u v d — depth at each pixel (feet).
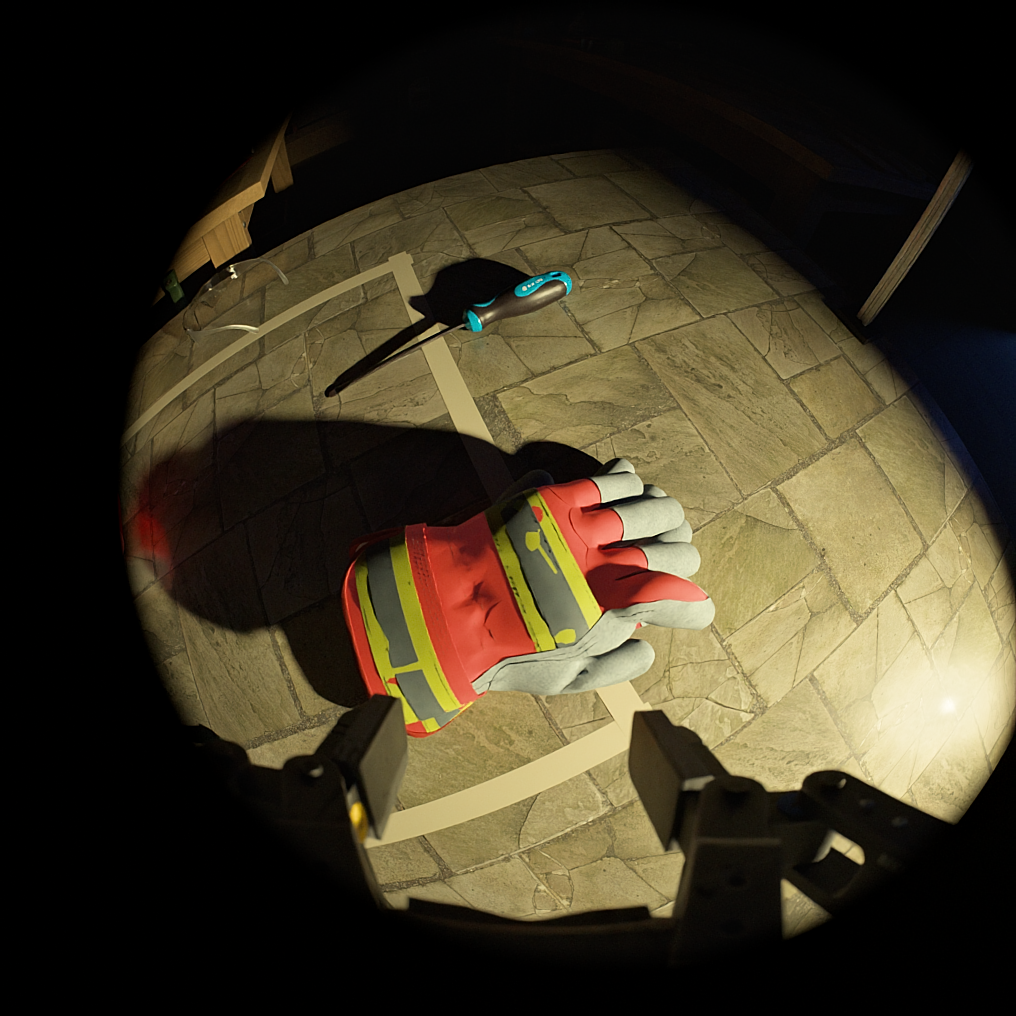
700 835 0.165
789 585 1.151
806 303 1.694
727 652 1.055
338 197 5.636
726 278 1.666
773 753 0.947
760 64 10.405
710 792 0.207
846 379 1.530
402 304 1.392
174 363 1.163
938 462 1.448
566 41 3.371
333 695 0.859
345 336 1.306
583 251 1.615
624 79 3.125
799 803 0.196
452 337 1.349
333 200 5.589
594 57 2.877
